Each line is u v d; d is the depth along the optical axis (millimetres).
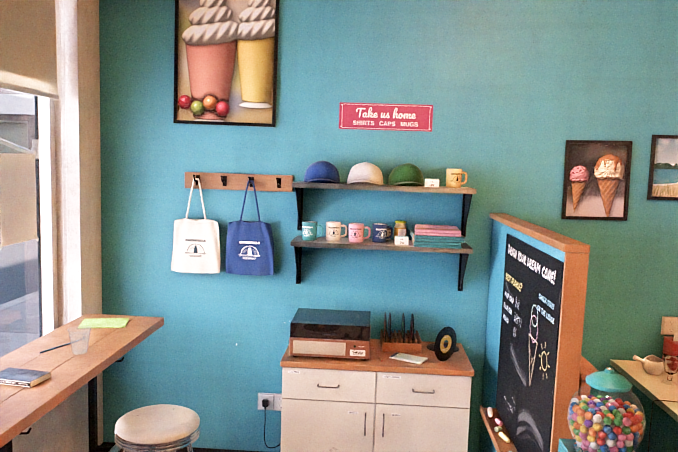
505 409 2831
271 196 3415
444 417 3012
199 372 3550
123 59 3380
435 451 3033
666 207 3298
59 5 3081
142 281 3511
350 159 3368
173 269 3445
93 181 3373
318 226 3226
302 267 3448
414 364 3035
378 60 3302
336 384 3025
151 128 3412
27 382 2221
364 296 3446
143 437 2495
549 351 2178
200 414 3578
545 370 2218
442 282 3412
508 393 2783
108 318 3188
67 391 2244
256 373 3531
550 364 2160
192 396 3569
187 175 3410
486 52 3265
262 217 3431
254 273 3413
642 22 3203
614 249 3338
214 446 3594
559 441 1956
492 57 3266
